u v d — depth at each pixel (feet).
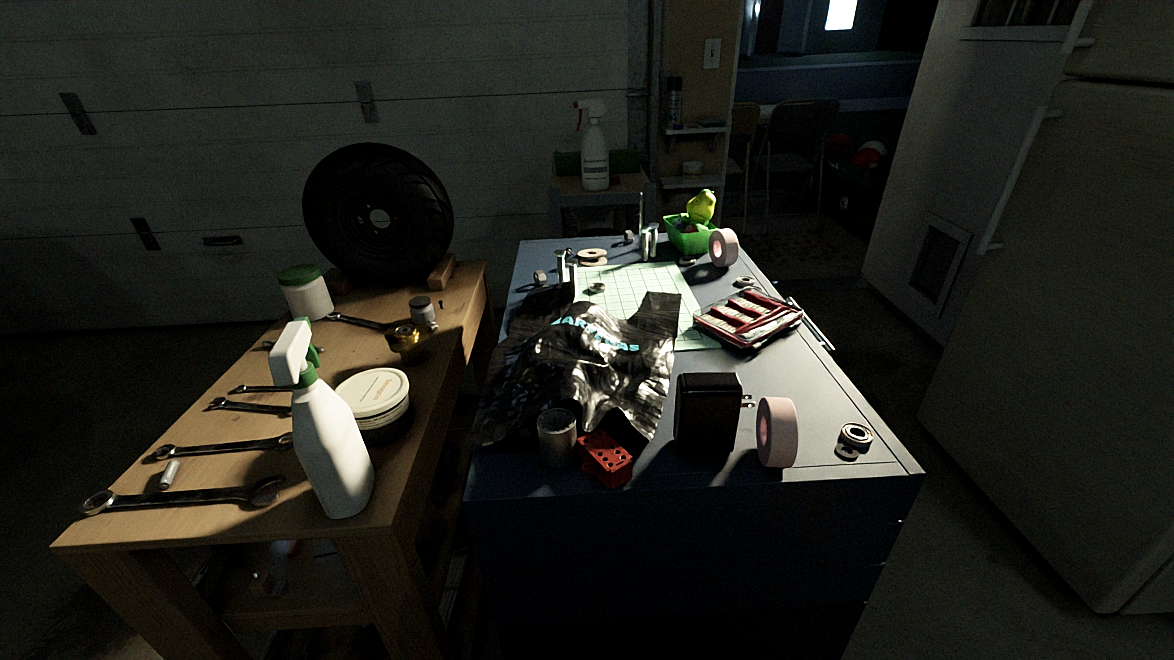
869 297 8.767
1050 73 5.323
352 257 4.010
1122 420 3.555
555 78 6.918
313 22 6.463
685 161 7.760
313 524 2.162
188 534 2.145
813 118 10.616
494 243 8.180
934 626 4.011
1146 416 3.404
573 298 2.606
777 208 13.161
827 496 1.608
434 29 6.555
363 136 7.214
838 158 12.336
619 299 2.653
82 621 4.332
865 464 1.614
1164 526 3.339
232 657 2.755
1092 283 3.706
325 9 6.395
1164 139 3.220
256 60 6.664
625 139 7.391
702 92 7.244
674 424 1.693
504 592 1.823
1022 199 4.239
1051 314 4.036
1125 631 3.936
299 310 3.672
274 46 6.587
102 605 4.448
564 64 6.832
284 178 7.494
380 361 3.239
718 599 1.907
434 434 2.872
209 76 6.743
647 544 1.705
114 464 5.953
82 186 7.444
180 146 7.198
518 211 7.912
